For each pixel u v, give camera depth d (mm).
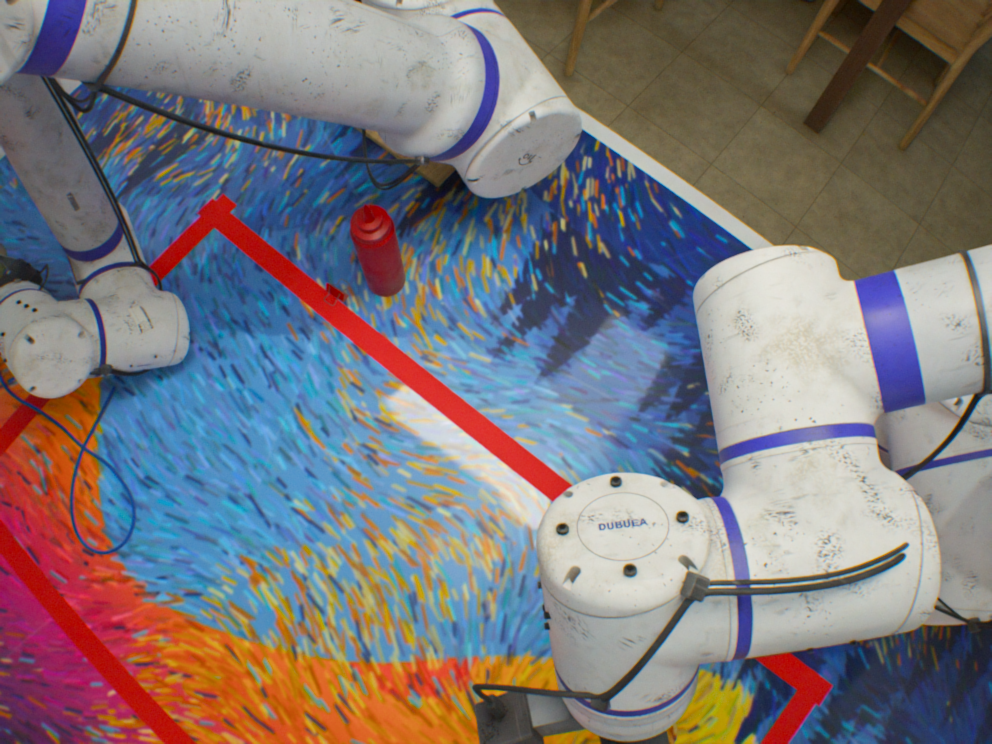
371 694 826
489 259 1007
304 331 967
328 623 850
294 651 838
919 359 369
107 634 832
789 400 393
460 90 685
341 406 936
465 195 1038
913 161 2025
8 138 605
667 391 955
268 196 1030
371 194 1035
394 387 946
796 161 2002
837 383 392
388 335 968
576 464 921
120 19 413
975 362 357
